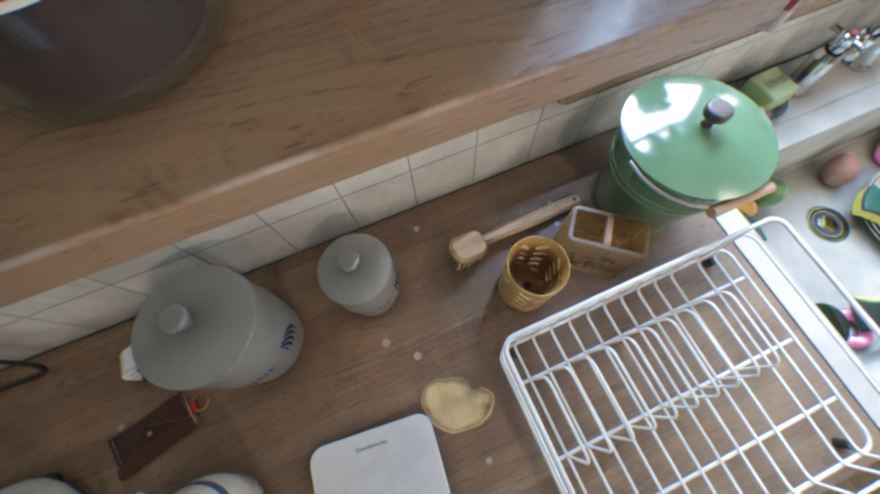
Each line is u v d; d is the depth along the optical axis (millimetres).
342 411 518
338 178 156
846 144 887
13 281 131
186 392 532
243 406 523
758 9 174
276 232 530
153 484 491
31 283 136
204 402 526
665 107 468
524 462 491
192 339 385
